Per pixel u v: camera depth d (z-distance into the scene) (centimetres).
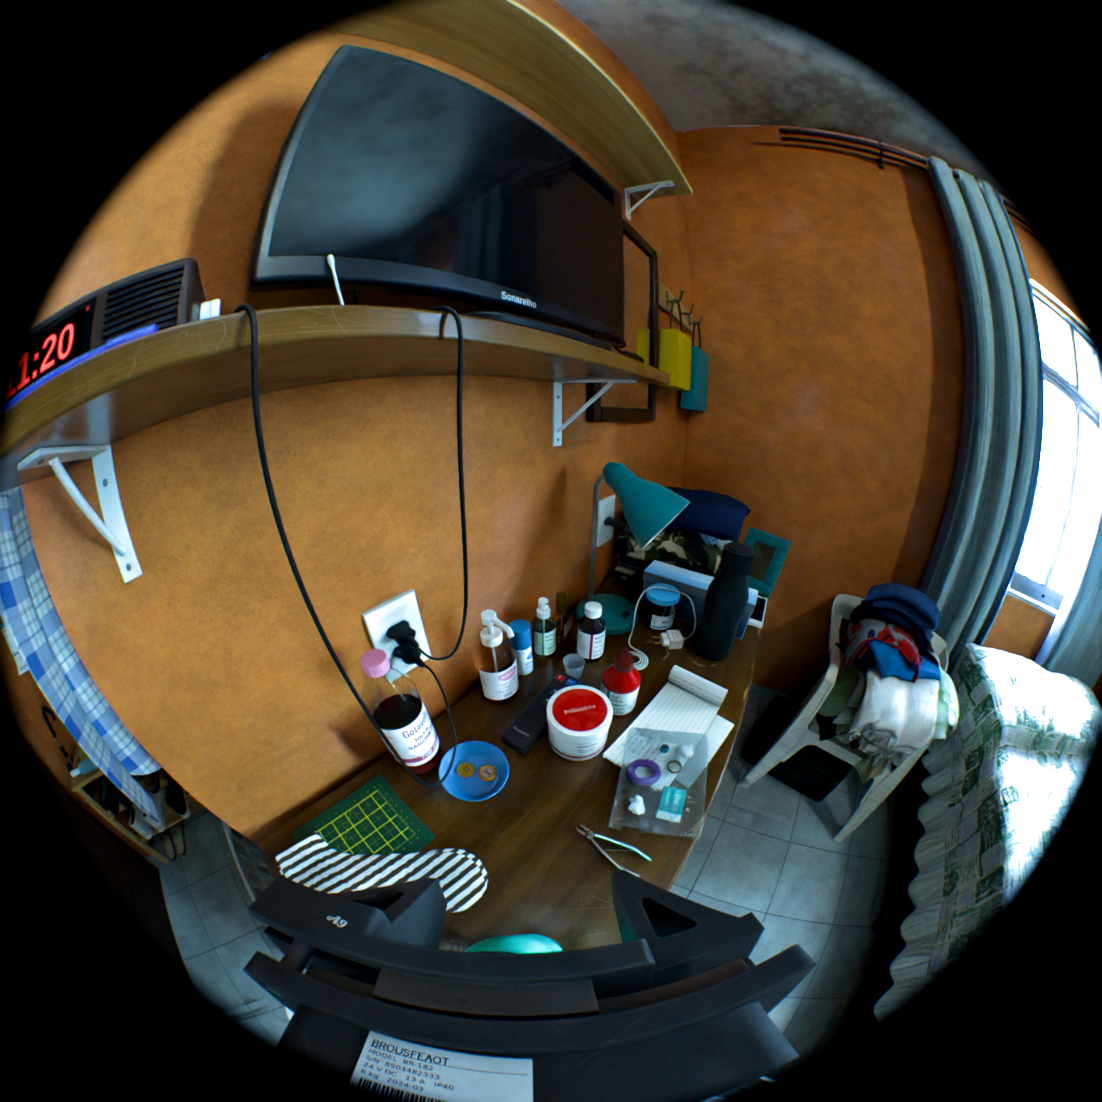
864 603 83.6
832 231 54.9
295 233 10.5
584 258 35.3
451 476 42.7
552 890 23.9
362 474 32.1
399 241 17.1
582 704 42.9
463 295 24.6
